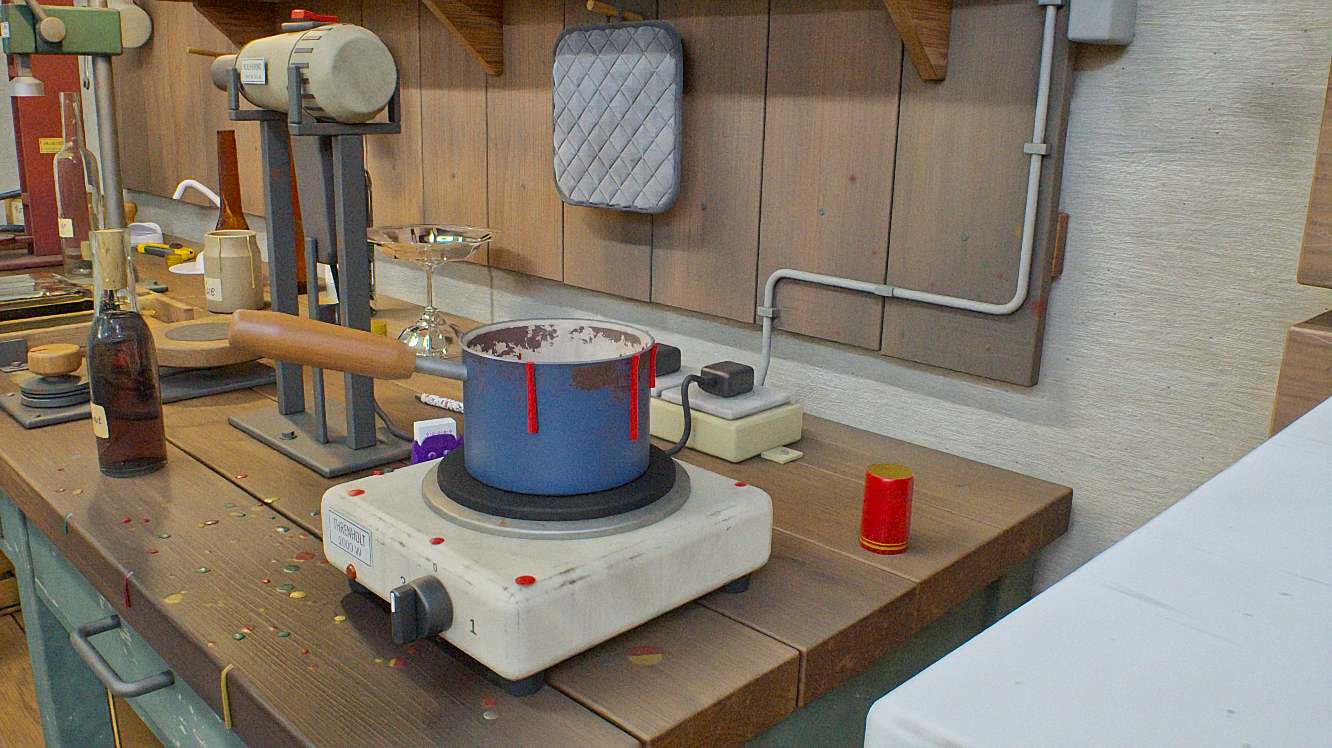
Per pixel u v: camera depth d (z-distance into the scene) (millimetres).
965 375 913
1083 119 802
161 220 2173
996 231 828
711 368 913
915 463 888
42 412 926
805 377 1038
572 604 526
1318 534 86
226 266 1371
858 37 885
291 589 632
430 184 1373
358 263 824
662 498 602
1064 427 856
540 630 513
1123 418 820
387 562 573
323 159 809
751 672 557
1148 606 73
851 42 891
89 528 706
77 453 849
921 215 873
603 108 1057
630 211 1117
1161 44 751
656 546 568
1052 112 779
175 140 1956
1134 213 787
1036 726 59
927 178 863
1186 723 59
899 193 884
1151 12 752
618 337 655
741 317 1032
